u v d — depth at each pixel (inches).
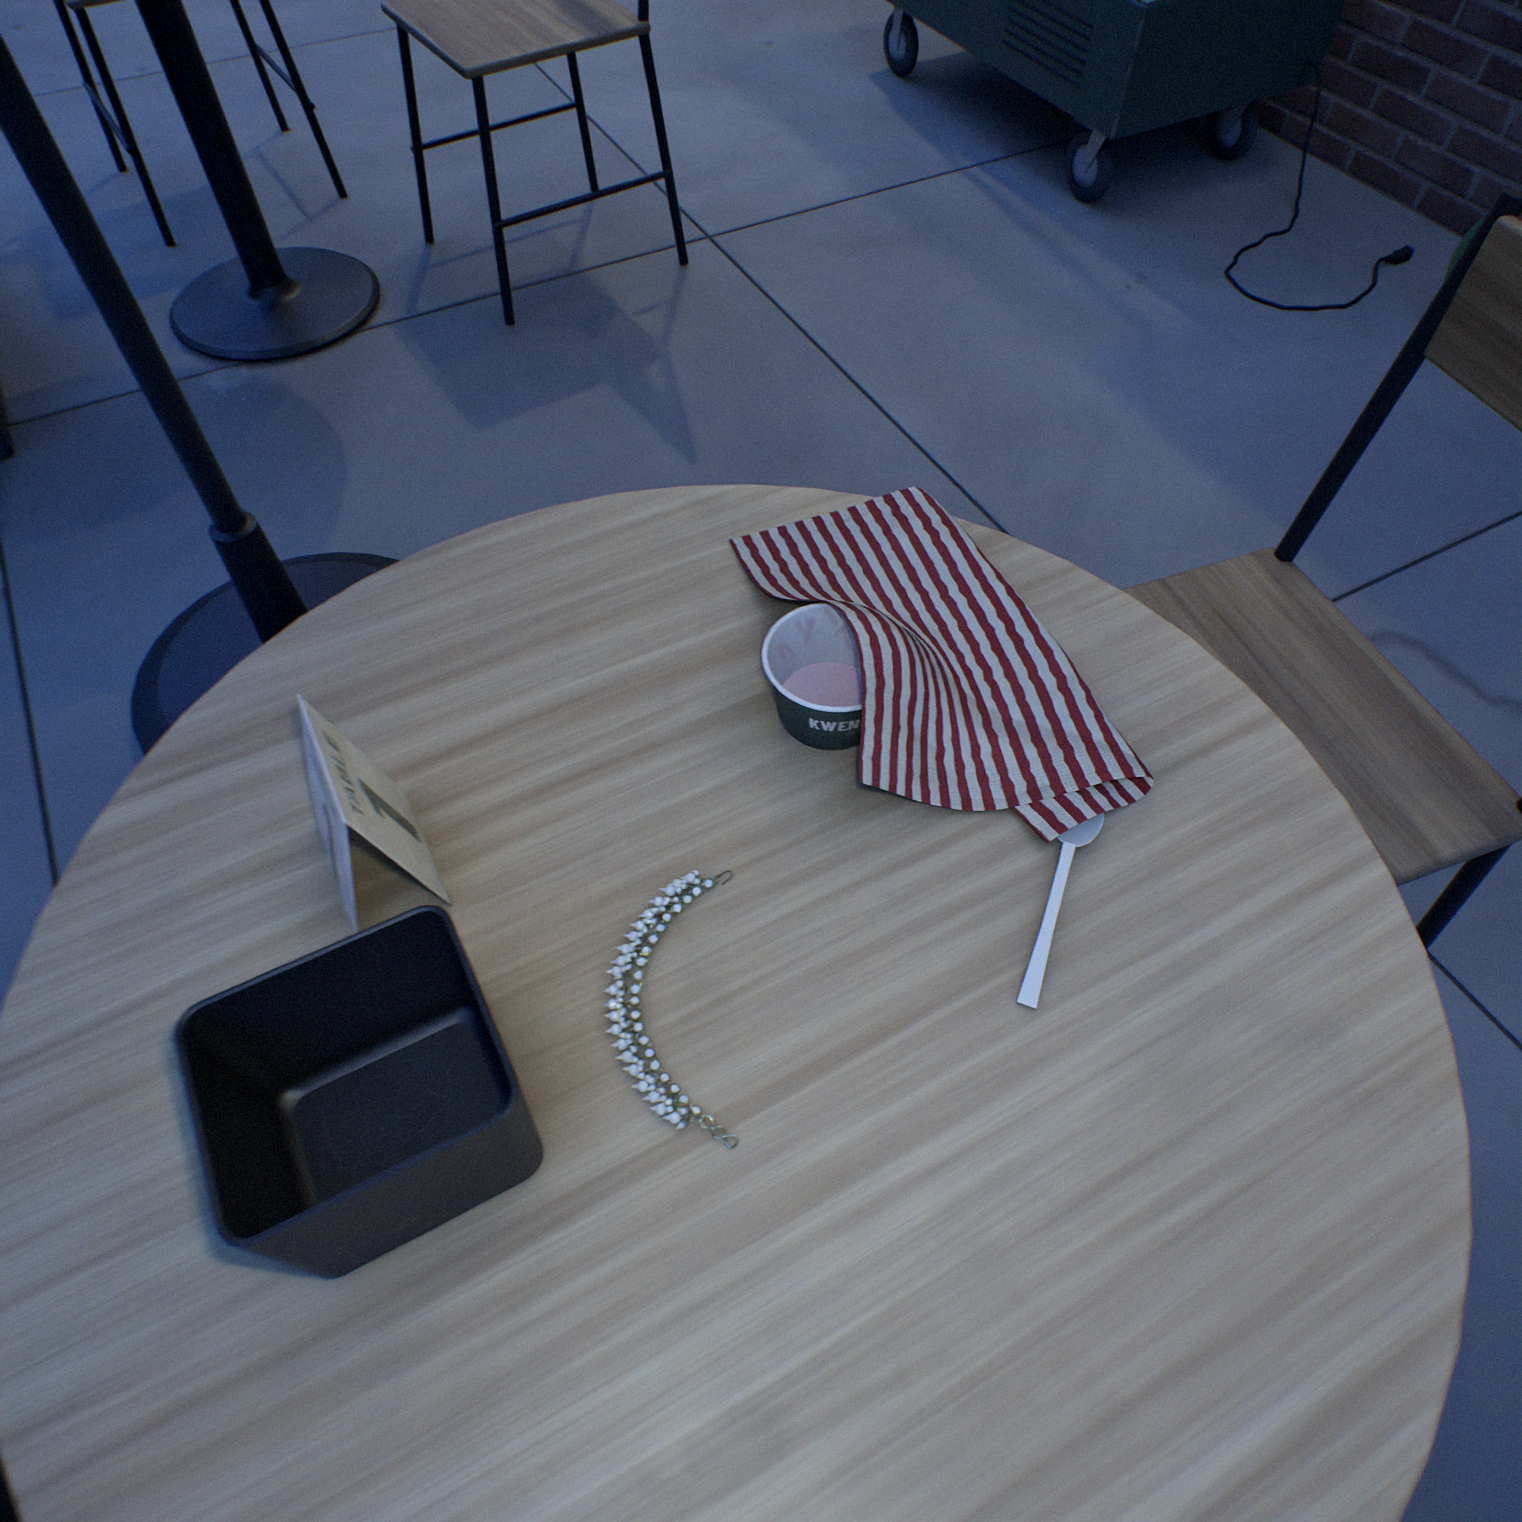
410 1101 18.56
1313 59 93.00
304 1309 16.74
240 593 55.75
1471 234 80.10
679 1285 16.96
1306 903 21.13
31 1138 18.31
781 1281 17.00
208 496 51.01
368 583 26.45
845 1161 18.12
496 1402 16.00
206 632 61.99
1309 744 37.40
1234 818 22.33
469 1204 17.22
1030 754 23.14
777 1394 16.07
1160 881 21.42
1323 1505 15.27
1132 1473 15.49
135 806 22.44
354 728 23.71
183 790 22.69
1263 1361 16.35
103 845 21.86
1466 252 33.48
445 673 24.69
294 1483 15.39
